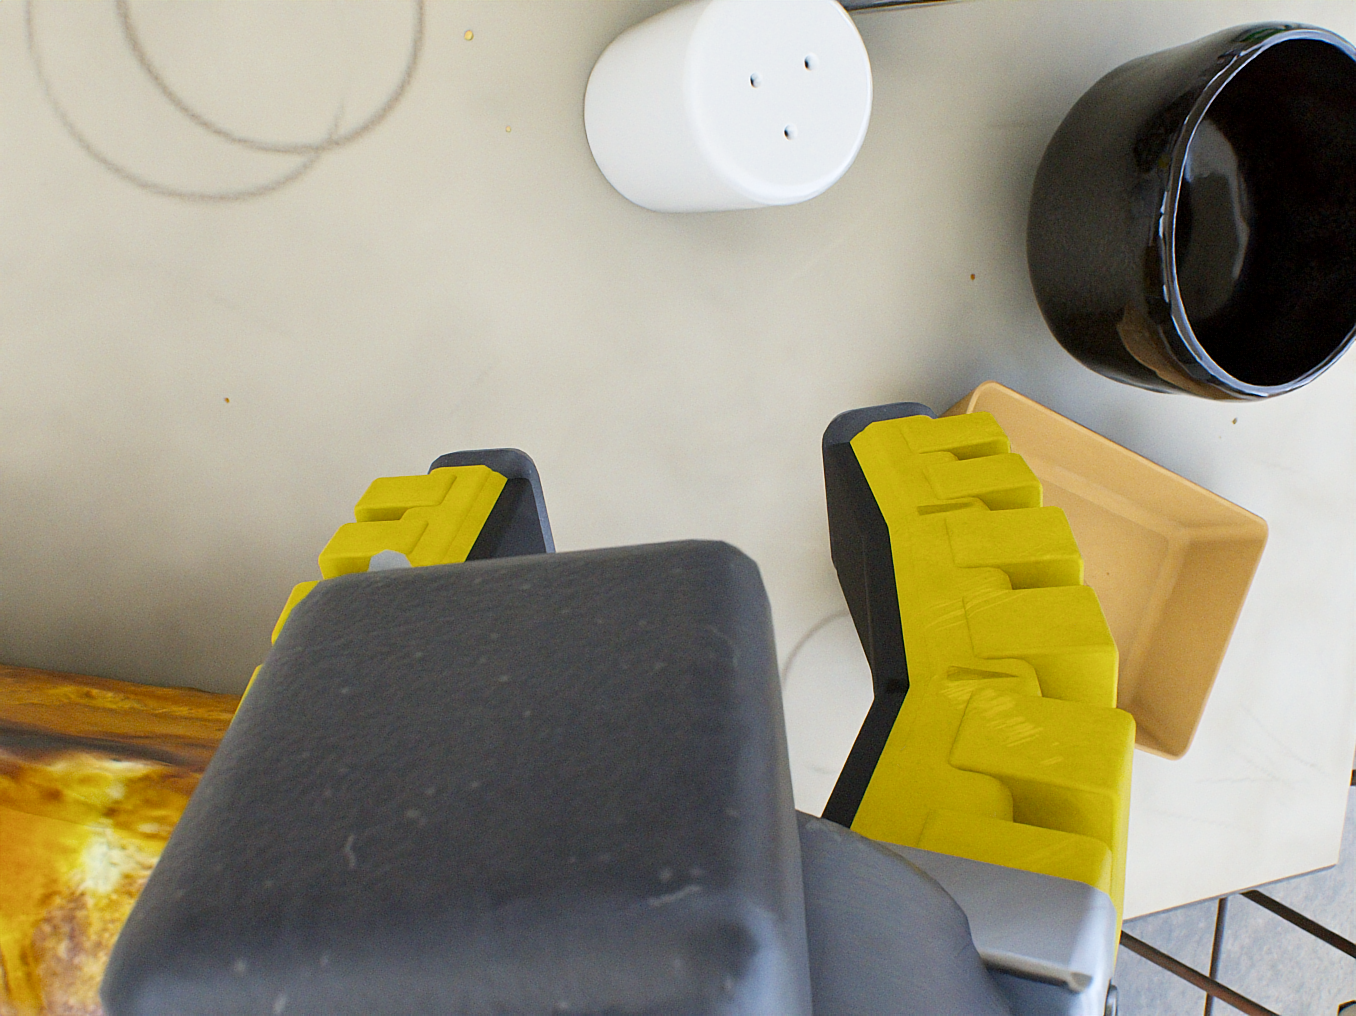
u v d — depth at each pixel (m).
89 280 0.314
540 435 0.378
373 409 0.353
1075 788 0.088
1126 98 0.389
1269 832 0.585
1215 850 0.568
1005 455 0.130
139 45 0.309
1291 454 0.542
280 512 0.346
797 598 0.433
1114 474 0.470
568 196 0.368
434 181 0.349
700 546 0.056
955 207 0.434
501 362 0.368
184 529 0.335
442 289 0.356
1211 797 0.560
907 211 0.425
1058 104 0.447
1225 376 0.388
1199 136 0.450
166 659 0.339
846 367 0.425
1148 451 0.501
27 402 0.312
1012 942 0.075
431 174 0.348
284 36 0.324
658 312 0.389
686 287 0.392
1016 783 0.090
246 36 0.320
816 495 0.429
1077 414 0.479
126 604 0.332
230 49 0.319
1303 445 0.545
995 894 0.078
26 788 0.214
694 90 0.307
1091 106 0.404
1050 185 0.405
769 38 0.312
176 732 0.287
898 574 0.117
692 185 0.333
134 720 0.287
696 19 0.309
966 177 0.434
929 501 0.125
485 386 0.367
